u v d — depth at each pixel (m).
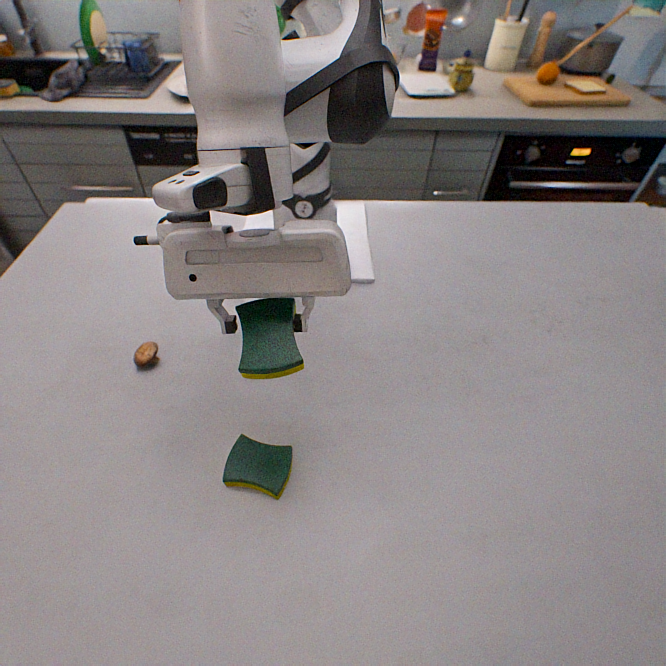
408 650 0.428
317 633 0.437
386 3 1.569
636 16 1.597
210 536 0.503
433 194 1.413
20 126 1.286
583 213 1.055
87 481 0.549
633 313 0.794
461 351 0.720
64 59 1.608
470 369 0.693
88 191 1.453
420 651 0.428
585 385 0.672
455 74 1.381
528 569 0.483
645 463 0.578
